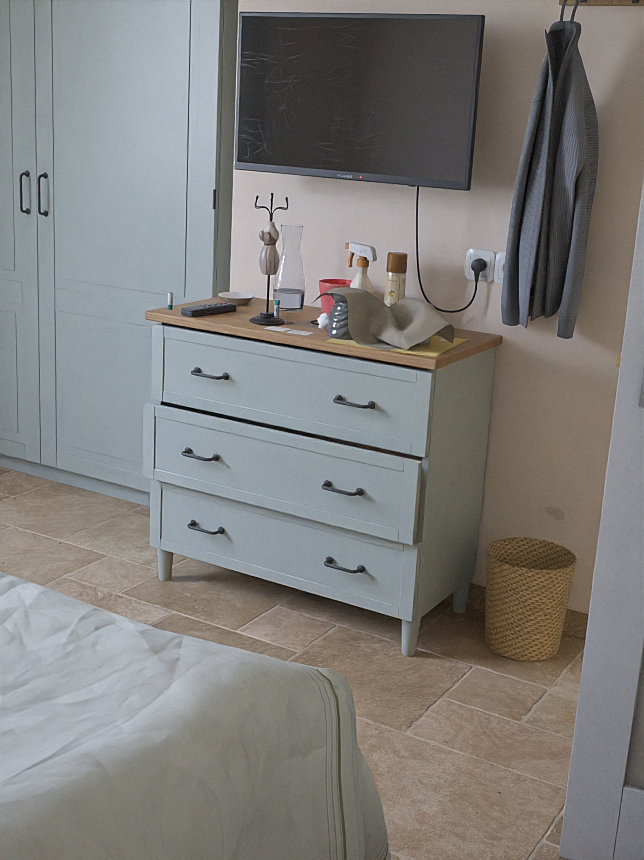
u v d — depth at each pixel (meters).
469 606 3.420
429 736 2.718
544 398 3.176
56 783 1.365
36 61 3.880
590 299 3.053
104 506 4.092
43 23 3.831
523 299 2.982
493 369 3.205
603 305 3.038
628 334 2.004
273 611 3.331
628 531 2.080
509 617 3.082
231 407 3.188
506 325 3.188
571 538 3.223
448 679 2.992
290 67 3.190
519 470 3.260
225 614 3.296
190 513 3.348
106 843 1.341
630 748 2.185
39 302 4.104
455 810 2.437
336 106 3.144
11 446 4.329
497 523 3.329
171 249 3.761
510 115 3.058
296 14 3.148
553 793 2.517
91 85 3.785
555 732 2.765
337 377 2.999
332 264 3.426
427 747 2.670
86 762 1.416
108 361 3.999
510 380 3.216
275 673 1.690
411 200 3.253
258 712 1.611
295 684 1.697
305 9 3.295
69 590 3.398
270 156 3.282
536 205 2.902
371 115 3.097
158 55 3.628
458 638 3.225
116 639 1.737
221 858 1.508
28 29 3.869
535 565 3.249
